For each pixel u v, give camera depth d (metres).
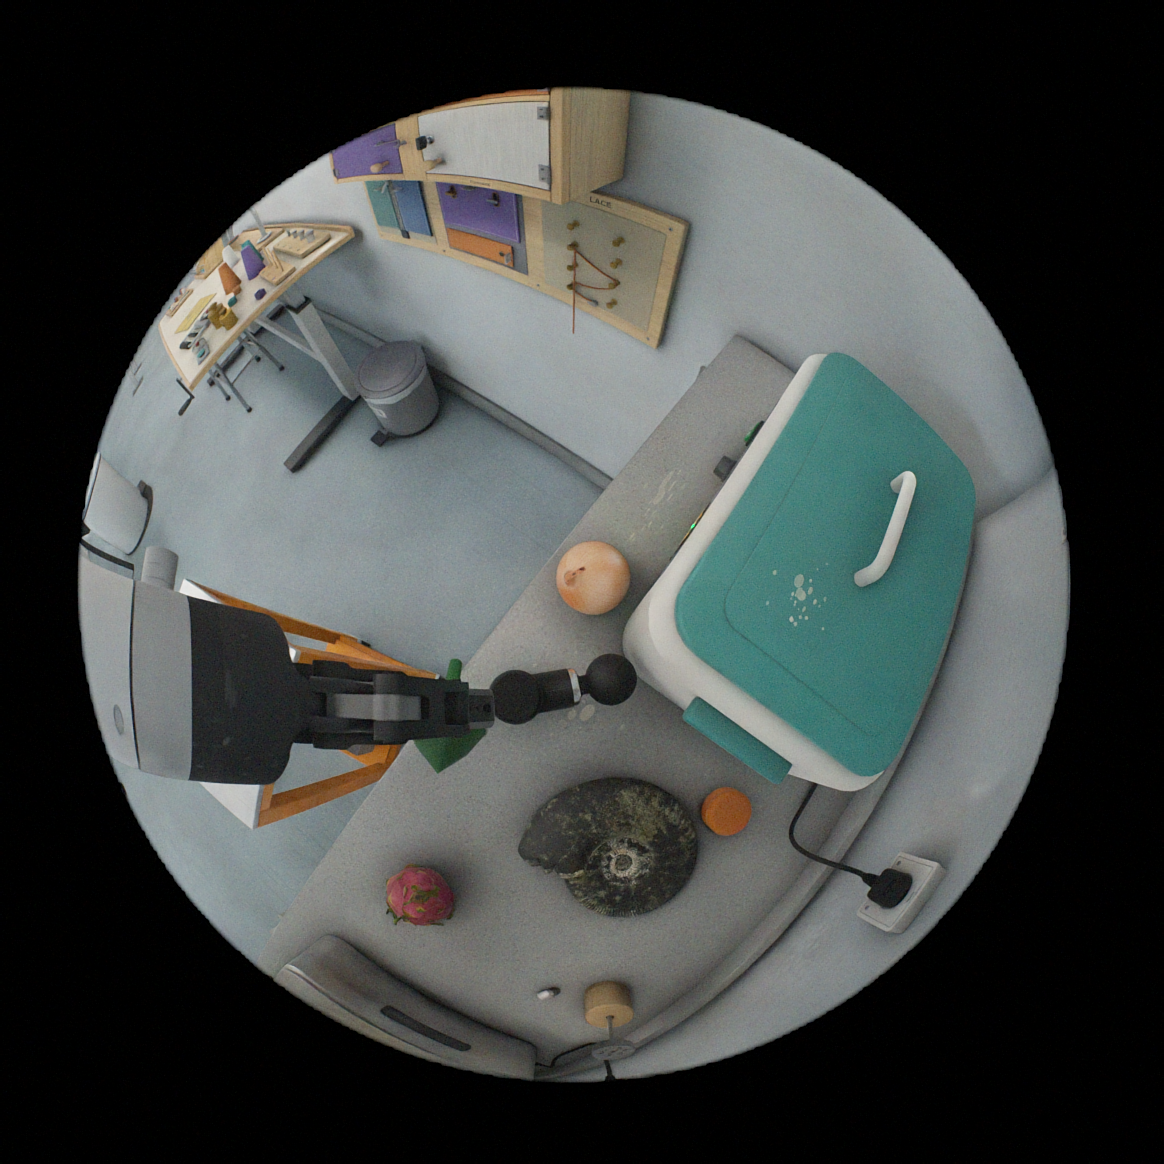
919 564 0.322
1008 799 0.191
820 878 0.408
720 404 0.589
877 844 0.383
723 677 0.315
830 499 0.332
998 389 0.316
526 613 0.519
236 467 1.526
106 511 1.064
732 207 0.419
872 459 0.344
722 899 0.441
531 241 0.680
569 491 1.503
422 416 1.471
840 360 0.373
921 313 0.352
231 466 1.528
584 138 0.333
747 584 0.315
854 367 0.372
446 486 1.502
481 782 0.474
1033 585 0.315
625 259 0.610
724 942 0.424
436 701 0.175
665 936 0.429
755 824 0.464
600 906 0.405
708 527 0.345
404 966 0.405
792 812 0.467
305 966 0.282
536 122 0.289
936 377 0.417
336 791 0.786
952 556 0.326
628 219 0.526
